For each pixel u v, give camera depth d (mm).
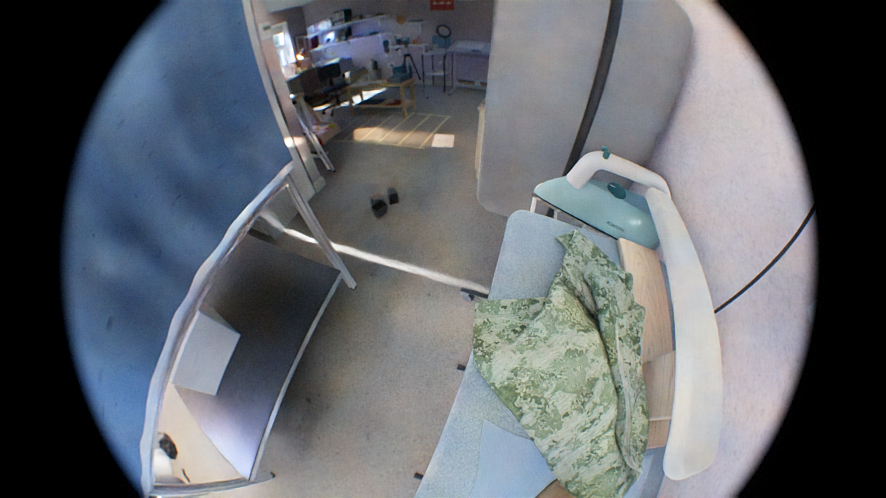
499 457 181
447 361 1054
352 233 1512
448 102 2930
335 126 2348
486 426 203
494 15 319
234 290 1011
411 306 1218
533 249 331
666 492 95
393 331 1142
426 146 2130
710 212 218
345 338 1116
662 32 146
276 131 487
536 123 503
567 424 150
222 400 662
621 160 279
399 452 805
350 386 978
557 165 575
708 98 157
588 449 152
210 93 244
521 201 746
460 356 1066
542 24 285
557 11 241
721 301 171
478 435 199
